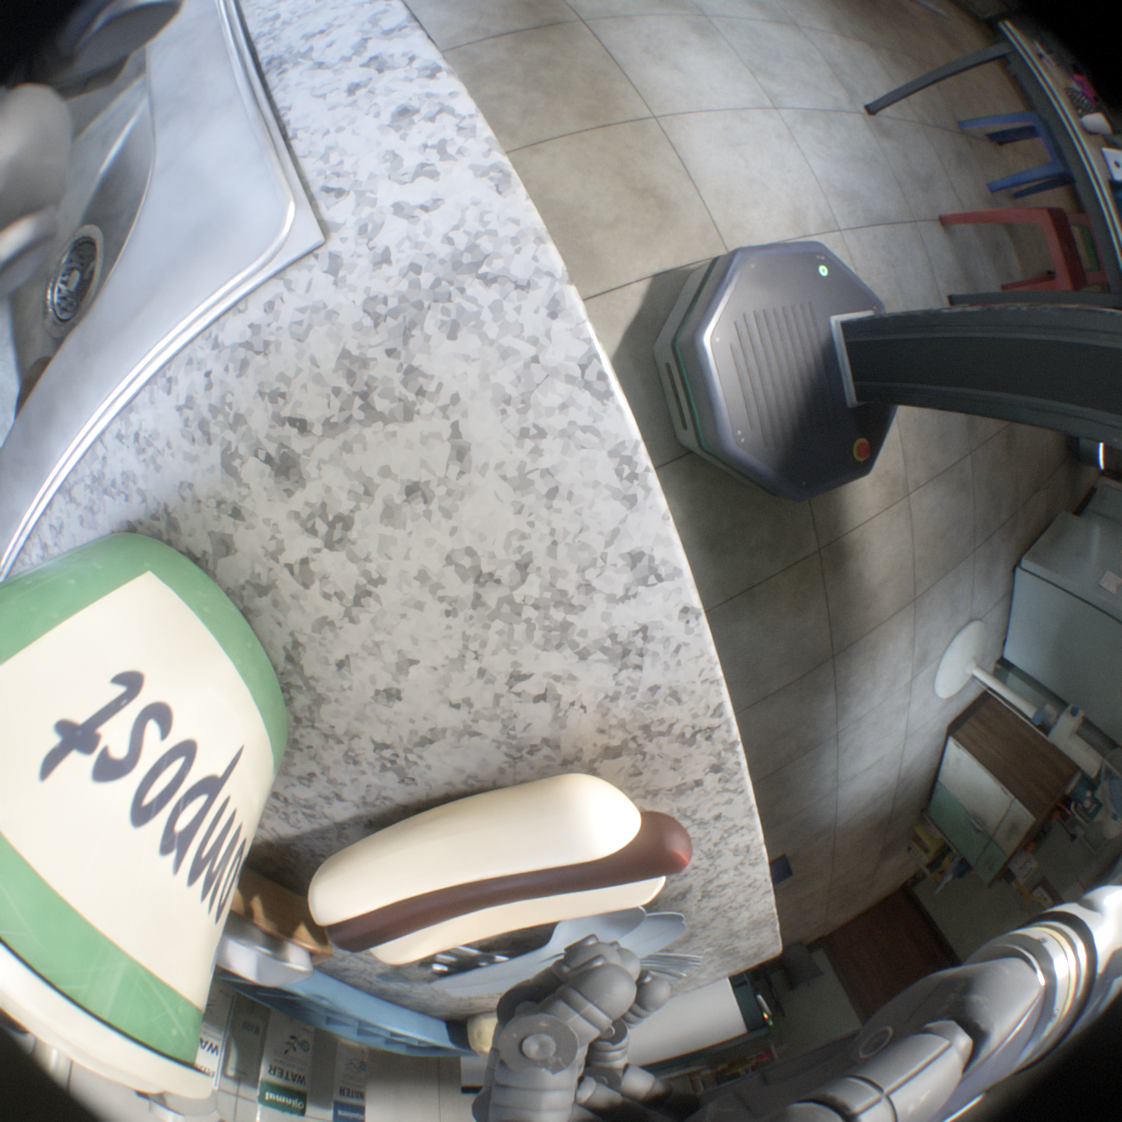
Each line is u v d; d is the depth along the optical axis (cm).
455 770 15.0
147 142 15.6
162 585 9.4
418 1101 29.3
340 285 9.7
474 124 8.5
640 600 13.5
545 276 10.3
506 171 9.2
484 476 11.8
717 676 14.9
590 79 65.5
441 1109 30.2
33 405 8.2
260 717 11.1
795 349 68.2
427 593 12.7
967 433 104.8
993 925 136.7
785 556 109.4
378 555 12.2
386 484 11.6
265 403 10.4
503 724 14.5
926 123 65.4
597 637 13.8
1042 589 109.2
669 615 13.8
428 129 8.4
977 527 117.4
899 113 65.4
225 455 10.7
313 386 10.5
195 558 11.5
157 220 7.5
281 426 10.7
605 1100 5.0
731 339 66.9
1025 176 50.8
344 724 13.9
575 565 12.9
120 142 14.3
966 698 150.2
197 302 8.8
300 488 11.3
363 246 9.4
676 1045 25.4
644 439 96.0
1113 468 93.8
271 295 9.5
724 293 64.4
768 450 73.8
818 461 75.5
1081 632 87.2
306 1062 18.7
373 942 12.1
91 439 9.3
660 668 14.4
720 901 21.3
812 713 130.5
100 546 8.9
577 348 11.0
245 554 11.7
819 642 120.6
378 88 7.6
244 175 7.7
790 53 60.0
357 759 14.4
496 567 12.7
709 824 17.9
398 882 11.7
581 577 13.1
